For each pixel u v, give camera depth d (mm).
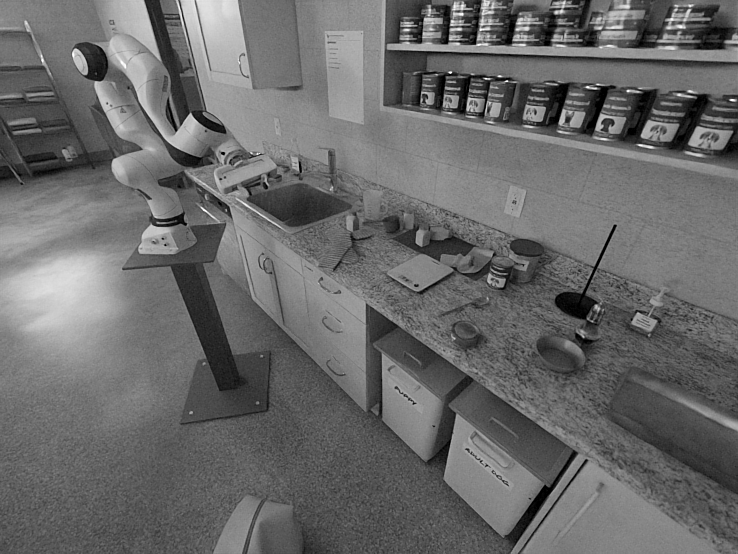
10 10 4431
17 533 1436
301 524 1461
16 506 1518
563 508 957
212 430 1809
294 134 2350
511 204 1368
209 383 2037
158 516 1486
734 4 780
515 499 1181
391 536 1426
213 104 3160
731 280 973
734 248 943
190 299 1606
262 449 1726
